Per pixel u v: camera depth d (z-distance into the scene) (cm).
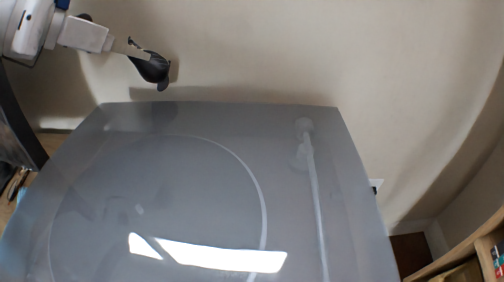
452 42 26.6
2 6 6.7
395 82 34.5
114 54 34.1
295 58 33.8
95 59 34.6
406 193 58.0
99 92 40.0
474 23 22.3
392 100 37.1
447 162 47.6
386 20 27.3
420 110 37.7
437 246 64.5
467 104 34.5
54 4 13.6
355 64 33.3
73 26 14.6
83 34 16.0
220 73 36.6
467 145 42.6
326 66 34.2
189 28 31.2
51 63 34.3
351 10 27.3
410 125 40.6
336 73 34.9
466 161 46.9
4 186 27.8
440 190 57.0
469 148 43.3
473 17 21.6
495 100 31.5
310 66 34.6
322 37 30.9
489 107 33.3
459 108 35.6
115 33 31.2
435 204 63.3
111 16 29.0
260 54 33.8
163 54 34.3
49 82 37.8
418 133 41.8
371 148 46.0
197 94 39.8
